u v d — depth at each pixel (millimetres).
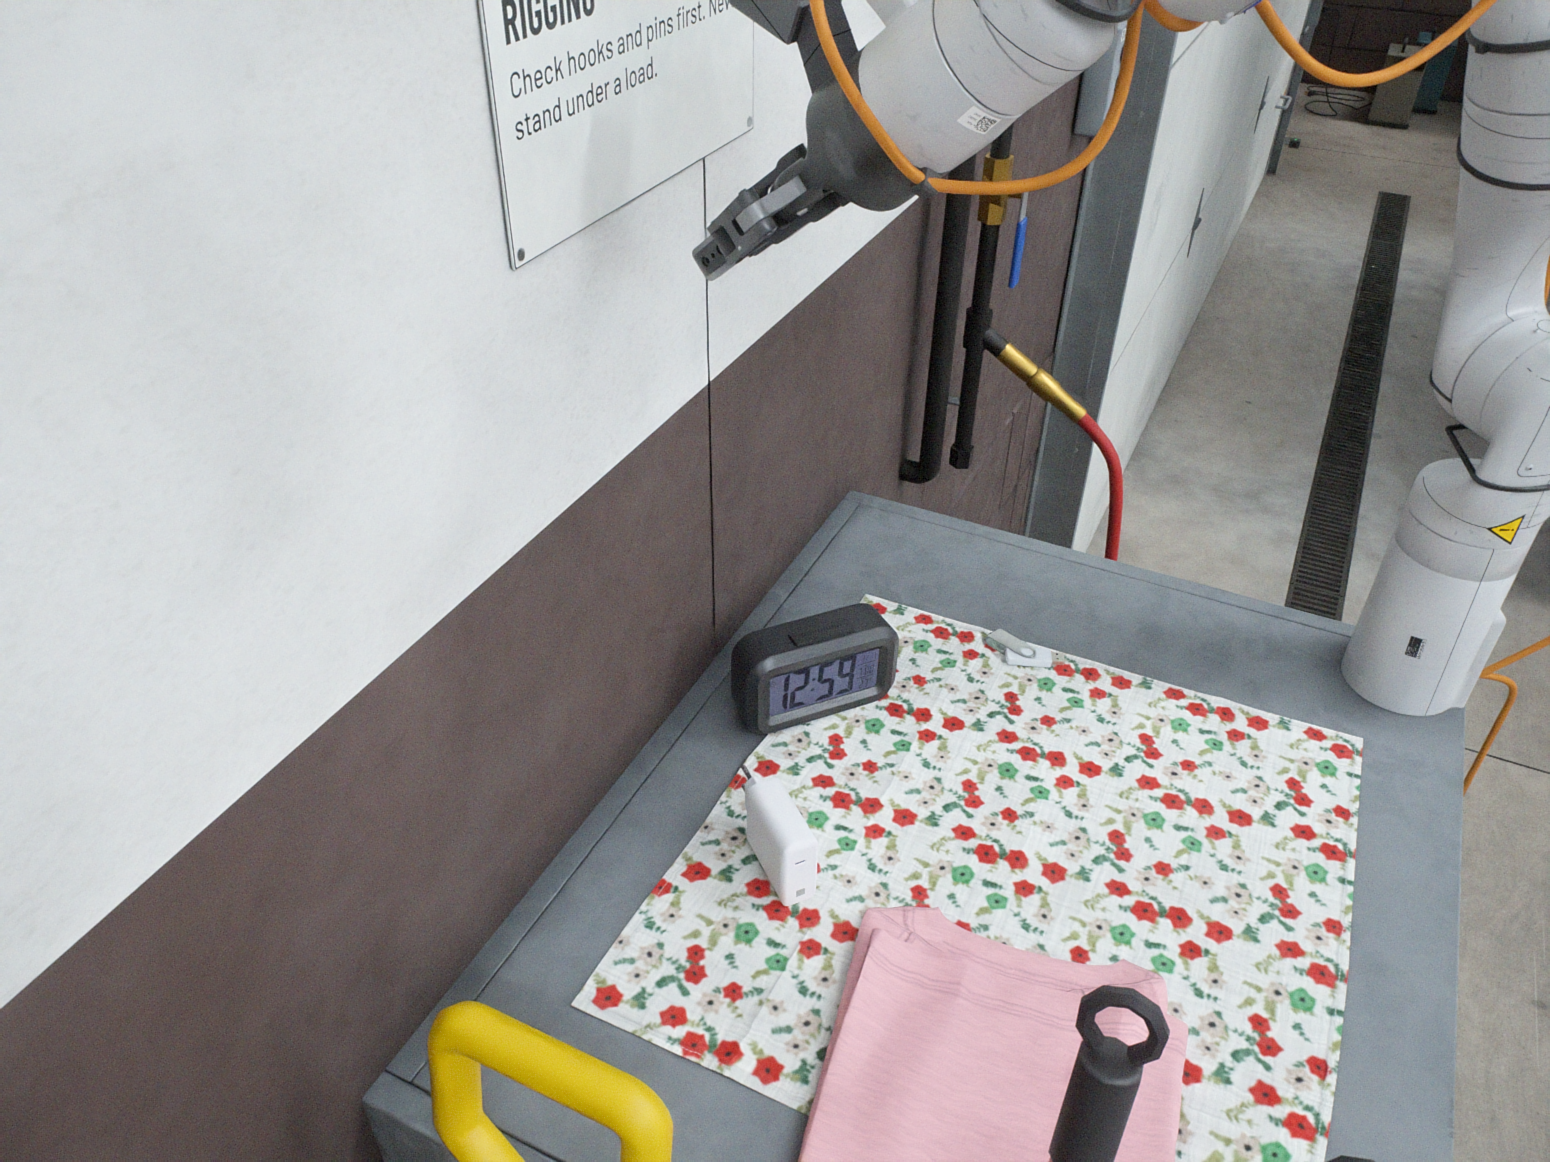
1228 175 3686
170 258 437
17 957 461
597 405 741
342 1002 669
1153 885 848
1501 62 693
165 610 479
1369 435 3495
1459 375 858
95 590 447
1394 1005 775
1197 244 3398
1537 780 2400
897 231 1165
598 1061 579
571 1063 574
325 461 538
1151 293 2730
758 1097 719
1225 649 1059
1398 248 4662
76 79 387
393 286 547
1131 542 3045
